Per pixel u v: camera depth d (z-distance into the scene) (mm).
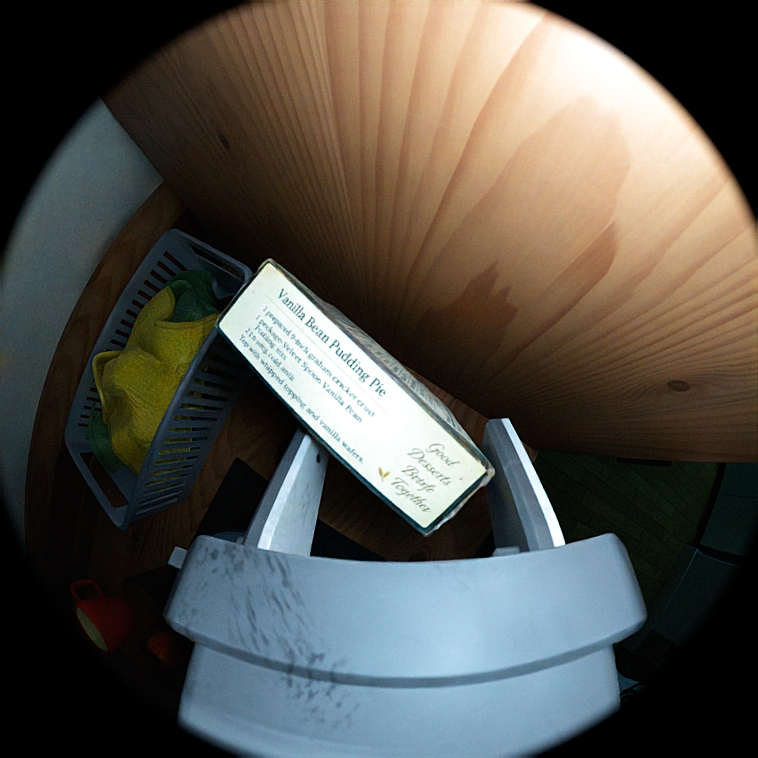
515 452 85
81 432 229
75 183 109
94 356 221
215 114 84
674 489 1033
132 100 72
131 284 232
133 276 230
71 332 185
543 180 57
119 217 187
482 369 213
